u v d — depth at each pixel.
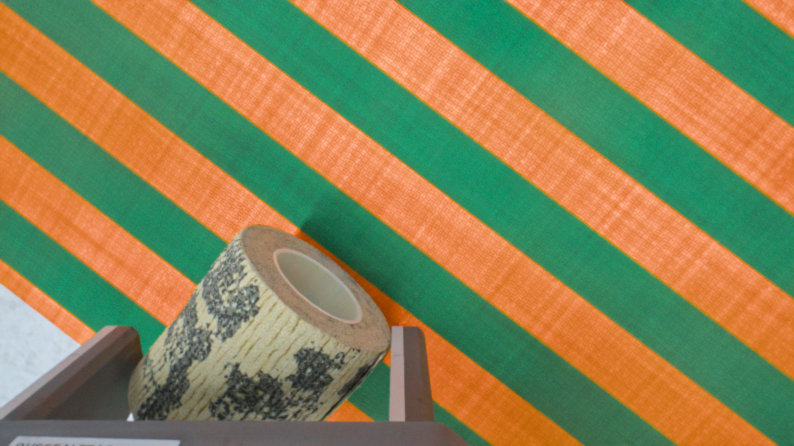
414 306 0.169
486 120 0.158
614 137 0.155
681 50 0.150
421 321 0.169
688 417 0.163
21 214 0.180
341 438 0.085
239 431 0.086
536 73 0.155
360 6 0.158
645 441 0.166
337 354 0.126
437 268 0.166
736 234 0.154
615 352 0.163
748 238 0.154
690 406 0.162
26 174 0.178
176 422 0.088
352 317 0.150
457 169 0.161
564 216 0.159
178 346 0.133
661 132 0.153
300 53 0.162
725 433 0.162
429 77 0.159
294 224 0.170
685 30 0.149
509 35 0.155
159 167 0.172
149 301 0.179
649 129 0.153
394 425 0.088
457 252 0.165
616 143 0.155
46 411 0.113
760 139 0.150
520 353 0.166
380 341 0.141
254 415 0.128
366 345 0.133
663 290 0.159
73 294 0.182
